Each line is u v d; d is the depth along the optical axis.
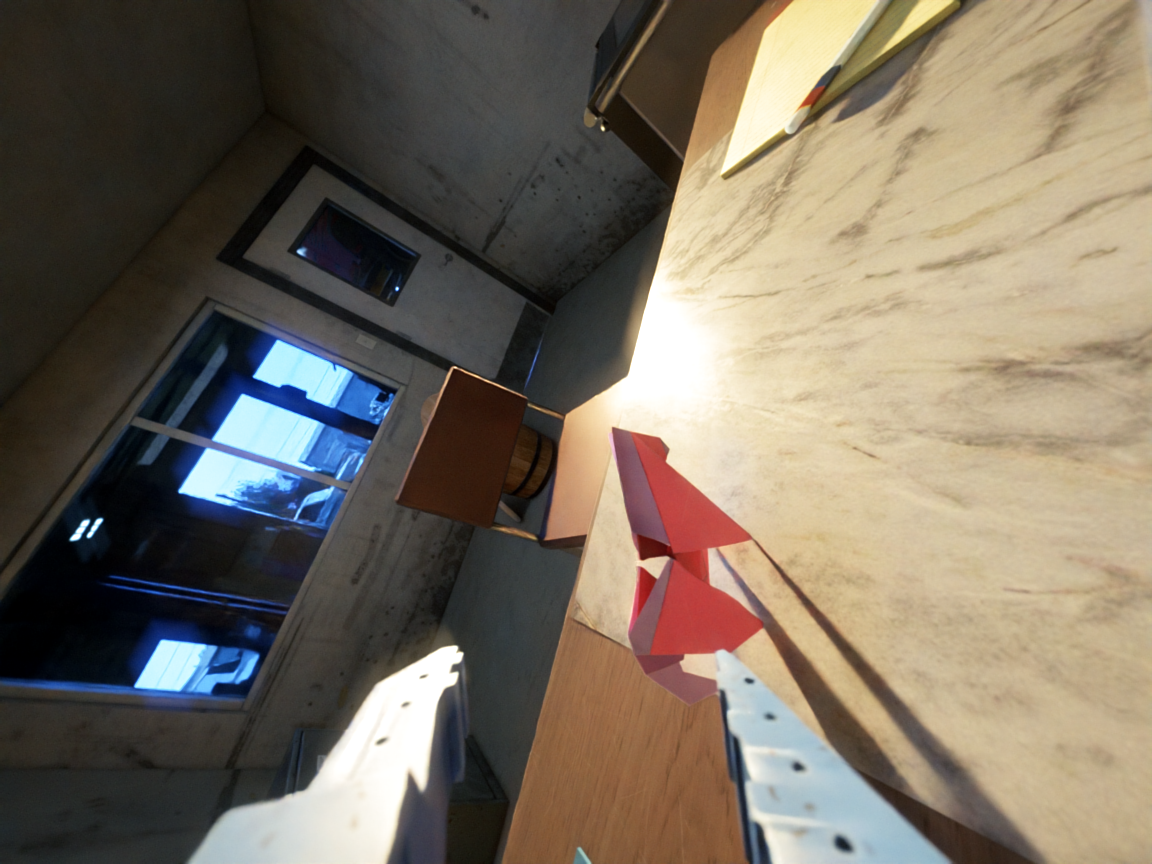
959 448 0.173
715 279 0.385
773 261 0.326
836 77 0.346
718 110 0.556
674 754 0.222
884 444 0.199
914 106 0.272
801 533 0.215
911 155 0.258
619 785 0.242
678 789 0.212
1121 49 0.185
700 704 0.222
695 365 0.355
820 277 0.278
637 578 0.199
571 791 0.271
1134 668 0.117
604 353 2.272
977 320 0.188
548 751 0.305
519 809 0.305
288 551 8.432
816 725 0.174
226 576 7.947
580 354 2.578
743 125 0.455
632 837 0.222
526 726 1.454
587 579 0.354
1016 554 0.146
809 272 0.289
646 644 0.172
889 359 0.215
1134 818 0.107
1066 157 0.185
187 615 4.956
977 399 0.175
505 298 3.320
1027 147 0.201
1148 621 0.118
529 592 1.842
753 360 0.298
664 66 0.766
